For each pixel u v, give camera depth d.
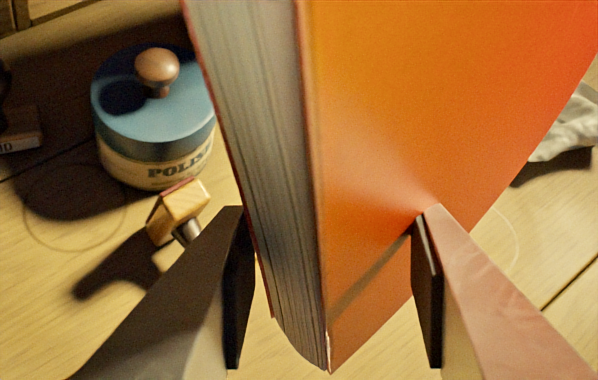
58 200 0.452
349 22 0.071
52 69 0.522
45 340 0.392
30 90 0.506
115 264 0.430
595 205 0.521
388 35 0.080
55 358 0.386
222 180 0.484
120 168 0.454
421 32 0.087
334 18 0.069
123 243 0.440
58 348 0.390
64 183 0.461
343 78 0.079
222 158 0.496
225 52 0.084
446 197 0.157
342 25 0.071
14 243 0.427
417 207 0.142
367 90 0.086
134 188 0.465
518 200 0.513
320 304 0.142
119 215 0.453
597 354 0.441
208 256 0.127
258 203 0.120
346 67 0.077
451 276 0.117
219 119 0.106
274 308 0.190
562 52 0.166
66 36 0.545
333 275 0.128
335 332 0.161
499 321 0.102
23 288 0.410
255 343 0.412
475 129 0.139
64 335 0.396
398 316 0.438
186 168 0.463
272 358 0.408
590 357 0.439
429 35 0.090
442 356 0.122
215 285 0.115
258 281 0.439
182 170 0.461
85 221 0.446
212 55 0.089
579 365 0.090
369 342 0.424
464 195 0.172
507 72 0.132
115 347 0.096
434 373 0.417
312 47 0.069
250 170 0.110
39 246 0.429
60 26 0.551
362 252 0.132
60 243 0.433
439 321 0.122
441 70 0.102
